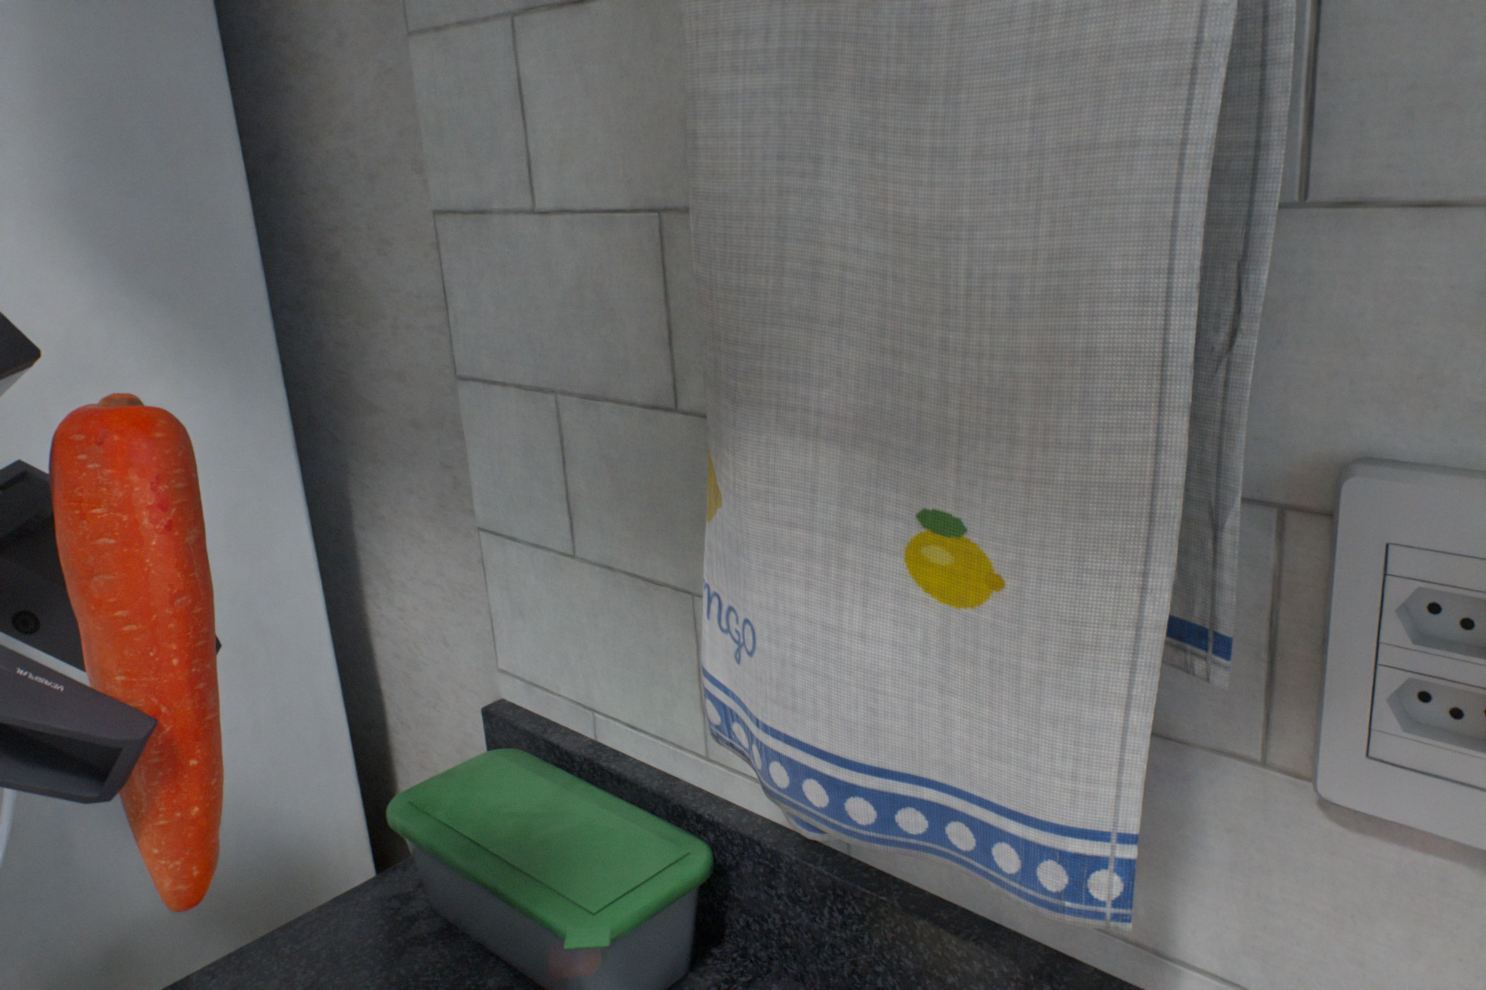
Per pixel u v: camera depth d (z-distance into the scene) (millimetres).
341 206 793
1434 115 346
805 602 444
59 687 337
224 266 761
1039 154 353
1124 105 334
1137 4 326
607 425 650
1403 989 421
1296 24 365
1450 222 350
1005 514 387
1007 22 349
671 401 608
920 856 454
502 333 695
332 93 764
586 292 632
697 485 611
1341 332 379
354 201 780
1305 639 413
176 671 353
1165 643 419
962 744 426
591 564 694
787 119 409
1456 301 354
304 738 853
